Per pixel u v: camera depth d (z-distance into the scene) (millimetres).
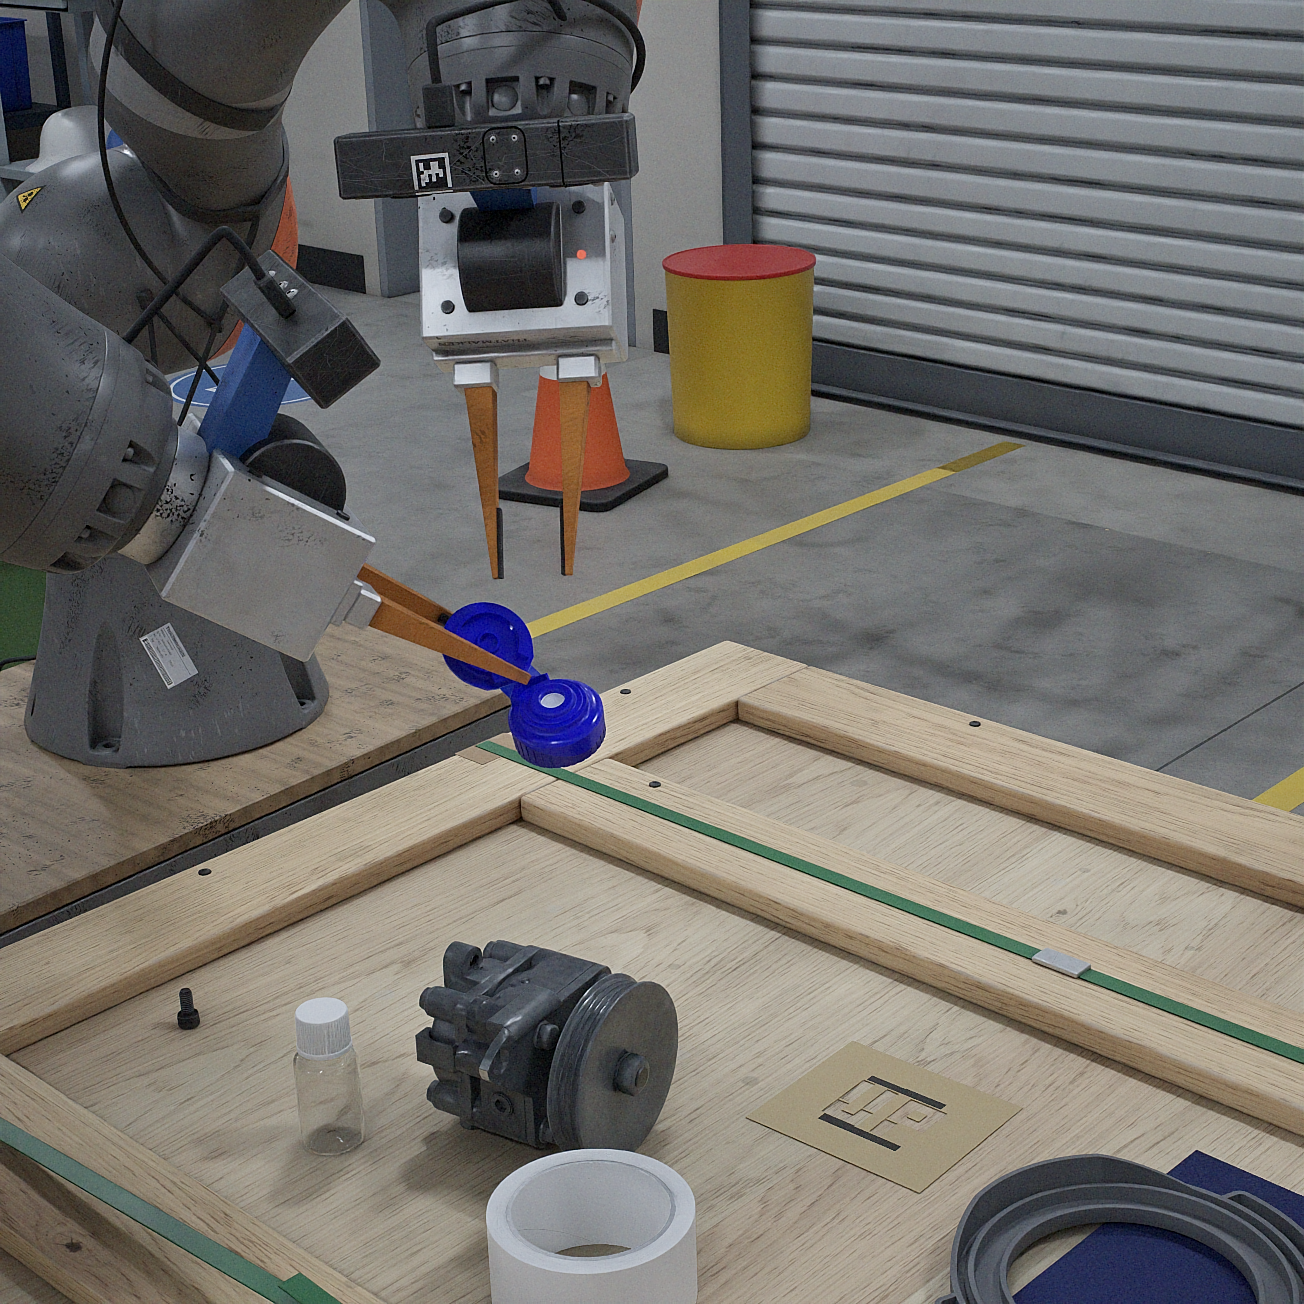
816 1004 1341
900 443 4460
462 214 991
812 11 4569
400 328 5517
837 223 4685
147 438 879
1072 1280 1085
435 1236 1140
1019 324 4423
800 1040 1303
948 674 3334
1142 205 4156
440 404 4843
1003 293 4428
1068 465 4288
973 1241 1105
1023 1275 1096
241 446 925
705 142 4930
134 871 1580
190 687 1709
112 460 869
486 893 1486
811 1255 1116
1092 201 4227
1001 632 3486
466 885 1498
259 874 1480
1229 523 3939
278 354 879
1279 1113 1201
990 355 4493
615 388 4922
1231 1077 1219
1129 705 3204
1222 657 3362
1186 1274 1086
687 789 1582
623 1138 1192
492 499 1015
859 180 4594
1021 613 3560
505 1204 1081
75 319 878
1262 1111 1208
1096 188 4228
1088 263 4278
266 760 1718
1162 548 3827
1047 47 4199
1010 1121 1220
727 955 1399
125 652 1702
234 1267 1053
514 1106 1183
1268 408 4096
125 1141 1194
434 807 1568
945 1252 1115
